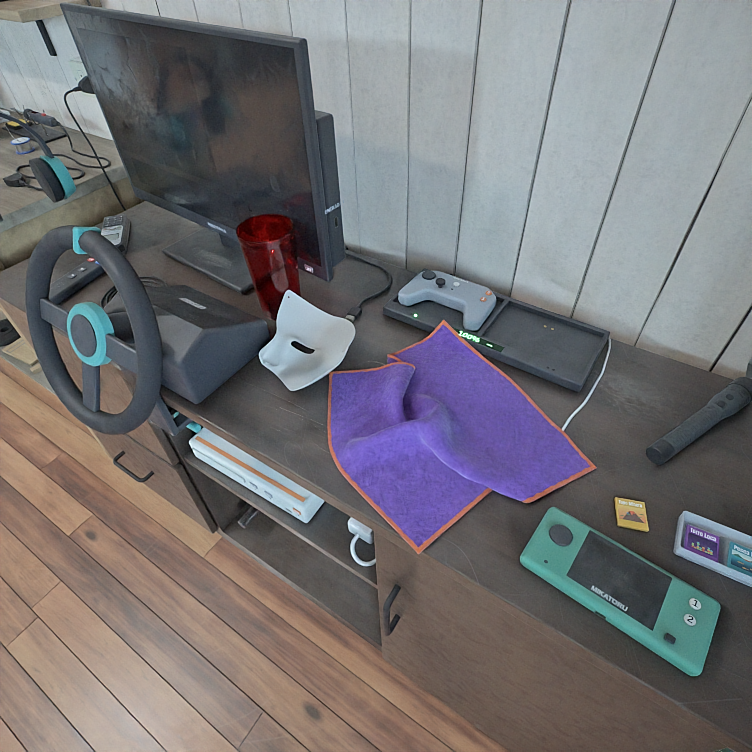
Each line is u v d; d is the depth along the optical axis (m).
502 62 0.653
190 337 0.644
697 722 0.427
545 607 0.487
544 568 0.497
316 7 0.751
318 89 0.838
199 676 1.087
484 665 0.683
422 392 0.691
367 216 0.950
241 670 1.093
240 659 1.108
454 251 0.887
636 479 0.586
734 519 0.546
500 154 0.731
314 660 1.102
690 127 0.584
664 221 0.662
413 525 0.549
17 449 1.549
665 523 0.545
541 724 0.701
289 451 0.631
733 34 0.515
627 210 0.680
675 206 0.644
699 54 0.539
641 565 0.495
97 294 0.890
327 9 0.743
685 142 0.595
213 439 0.952
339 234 0.765
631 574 0.489
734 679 0.439
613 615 0.464
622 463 0.602
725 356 0.728
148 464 1.130
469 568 0.517
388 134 0.815
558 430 0.634
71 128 1.347
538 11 0.597
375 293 0.856
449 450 0.597
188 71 0.705
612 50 0.580
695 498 0.565
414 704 1.037
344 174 0.920
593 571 0.492
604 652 0.457
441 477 0.592
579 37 0.590
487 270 0.871
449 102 0.726
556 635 0.476
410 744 0.990
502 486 0.573
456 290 0.804
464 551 0.530
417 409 0.662
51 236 0.574
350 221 0.985
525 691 0.655
